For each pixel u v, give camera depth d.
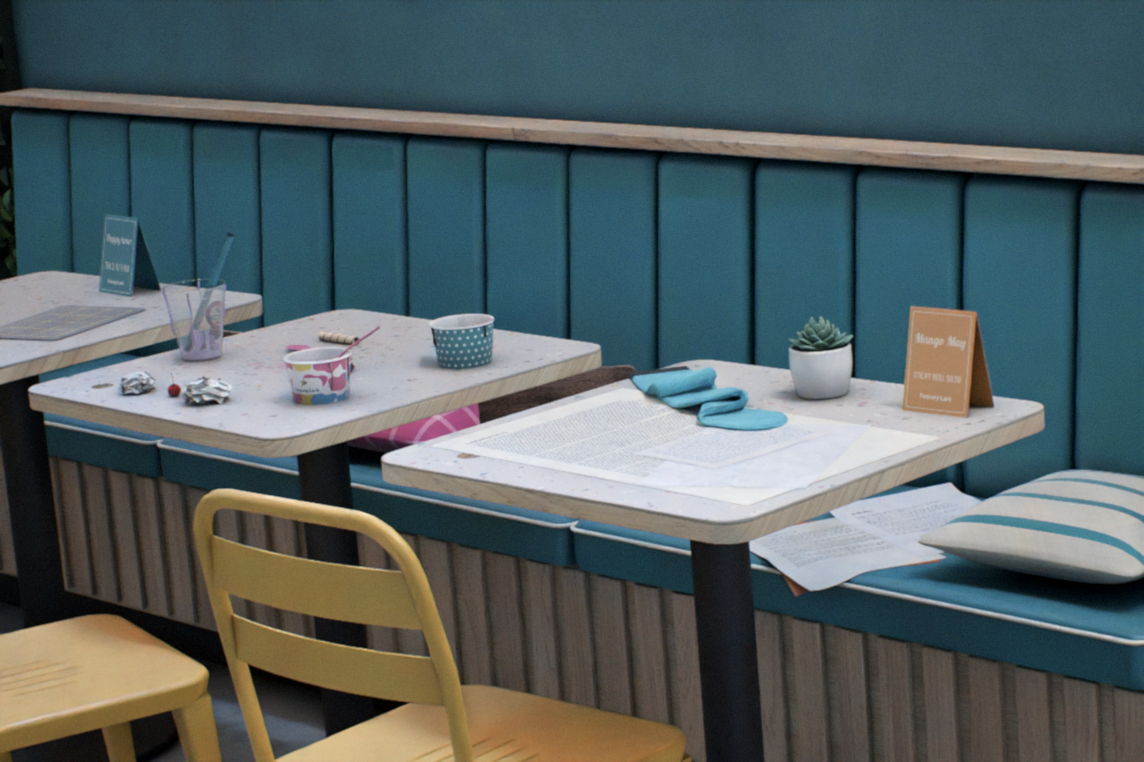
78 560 5.559
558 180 5.034
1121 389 4.232
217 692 5.246
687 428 3.753
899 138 4.583
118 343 4.649
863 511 4.407
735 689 3.767
